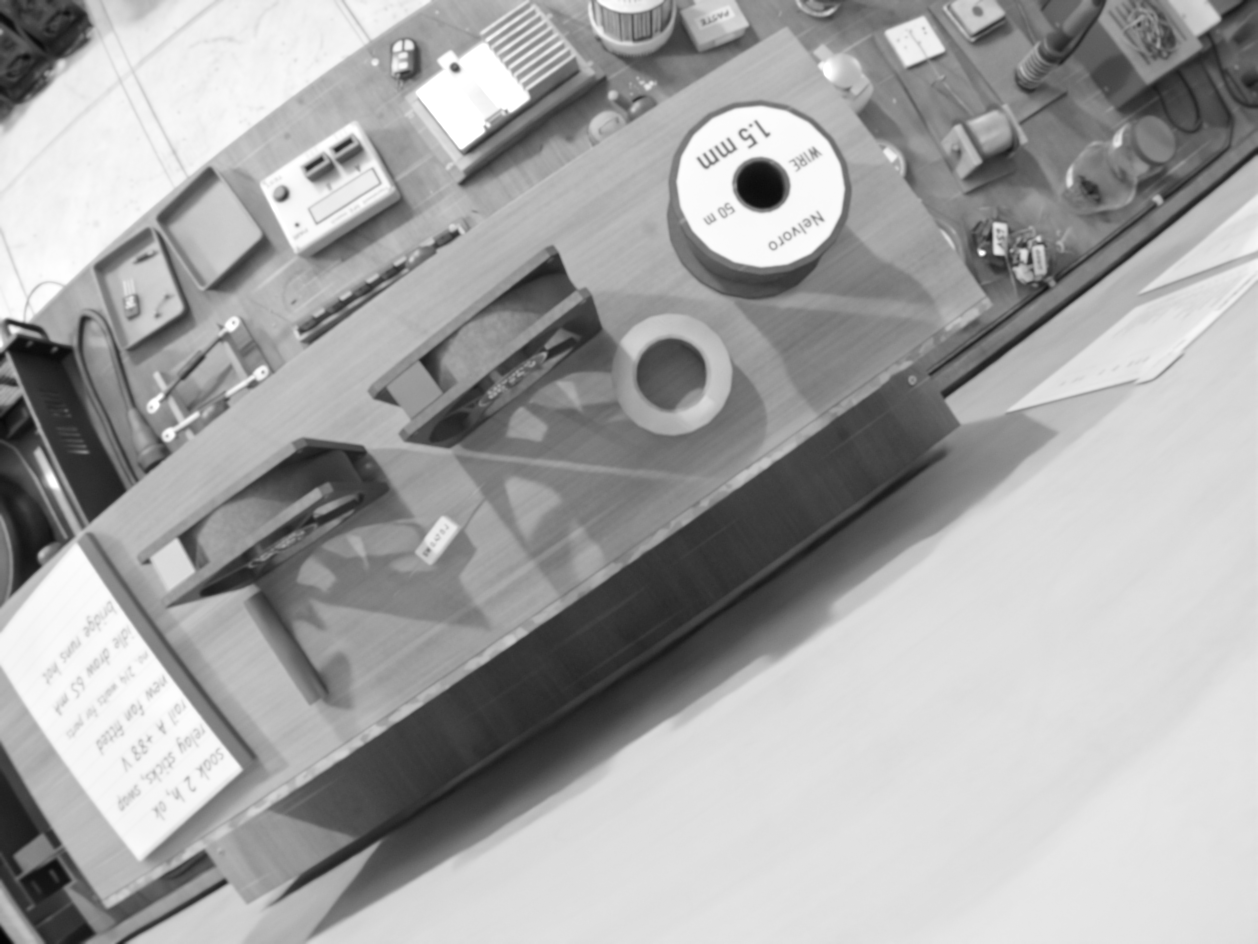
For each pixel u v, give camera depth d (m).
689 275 0.477
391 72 1.093
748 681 0.491
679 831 0.345
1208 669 0.200
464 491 0.474
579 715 0.710
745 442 0.475
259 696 0.471
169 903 1.020
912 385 0.717
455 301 0.477
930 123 1.094
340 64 1.107
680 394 0.475
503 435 0.475
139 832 0.461
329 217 1.063
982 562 0.411
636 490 0.474
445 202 1.102
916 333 0.476
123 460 1.083
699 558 0.714
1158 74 1.001
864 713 0.339
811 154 0.420
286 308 1.098
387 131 1.104
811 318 0.476
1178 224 1.021
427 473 0.474
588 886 0.346
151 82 1.904
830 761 0.317
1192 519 0.285
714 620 0.725
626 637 0.712
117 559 0.473
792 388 0.475
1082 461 0.444
